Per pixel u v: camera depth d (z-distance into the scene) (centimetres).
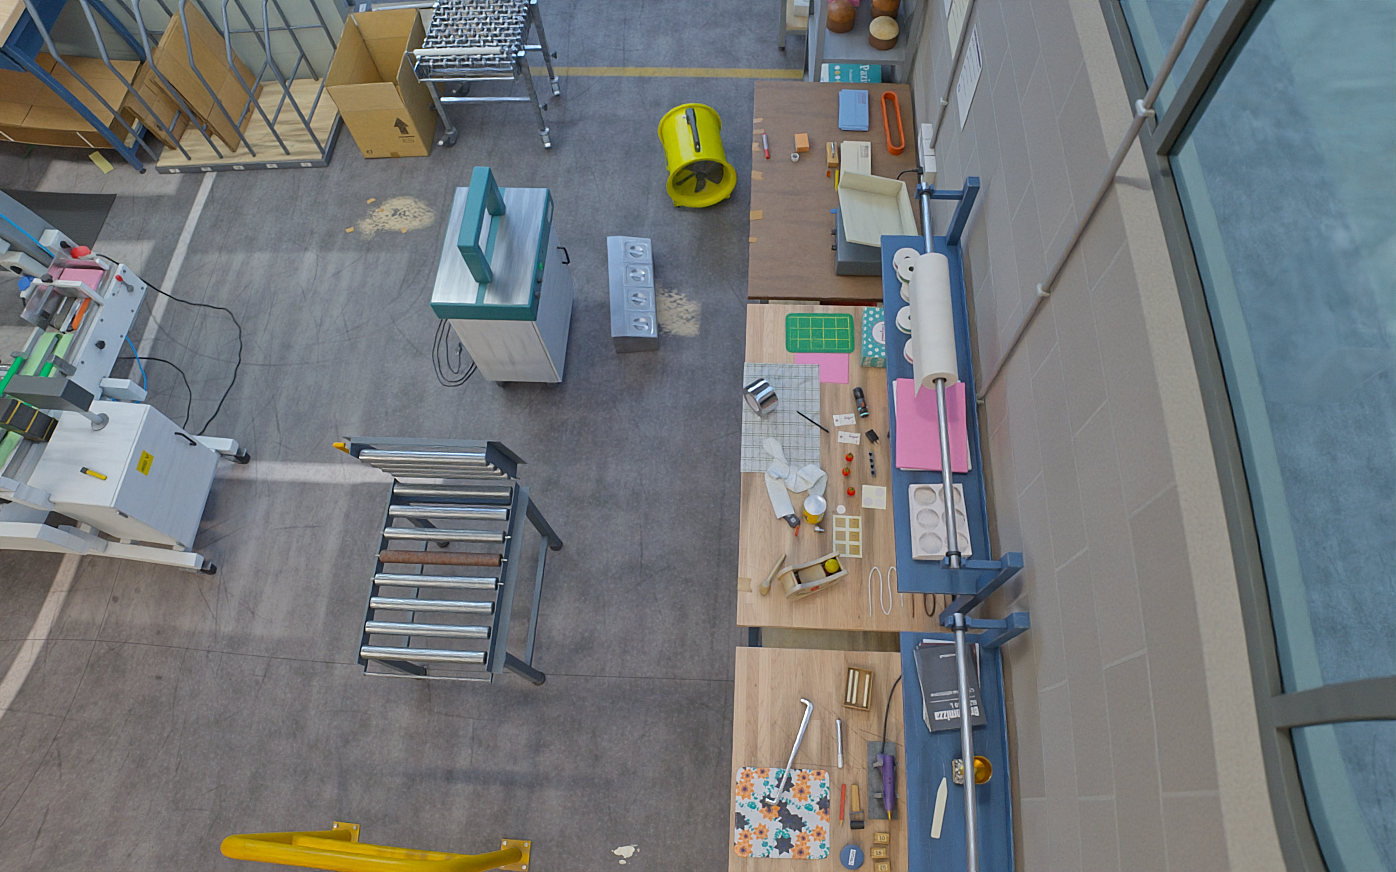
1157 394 143.3
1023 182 220.5
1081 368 178.3
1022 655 210.9
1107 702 158.5
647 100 494.5
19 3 410.6
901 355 262.2
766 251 344.2
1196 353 143.6
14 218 365.5
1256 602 122.1
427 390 414.8
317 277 444.8
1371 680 95.9
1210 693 121.0
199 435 406.2
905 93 380.1
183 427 407.2
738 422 405.0
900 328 266.1
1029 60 215.2
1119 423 158.6
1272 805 113.2
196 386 418.0
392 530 311.4
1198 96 144.2
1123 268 158.1
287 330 431.0
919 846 203.7
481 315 342.2
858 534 287.2
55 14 434.1
